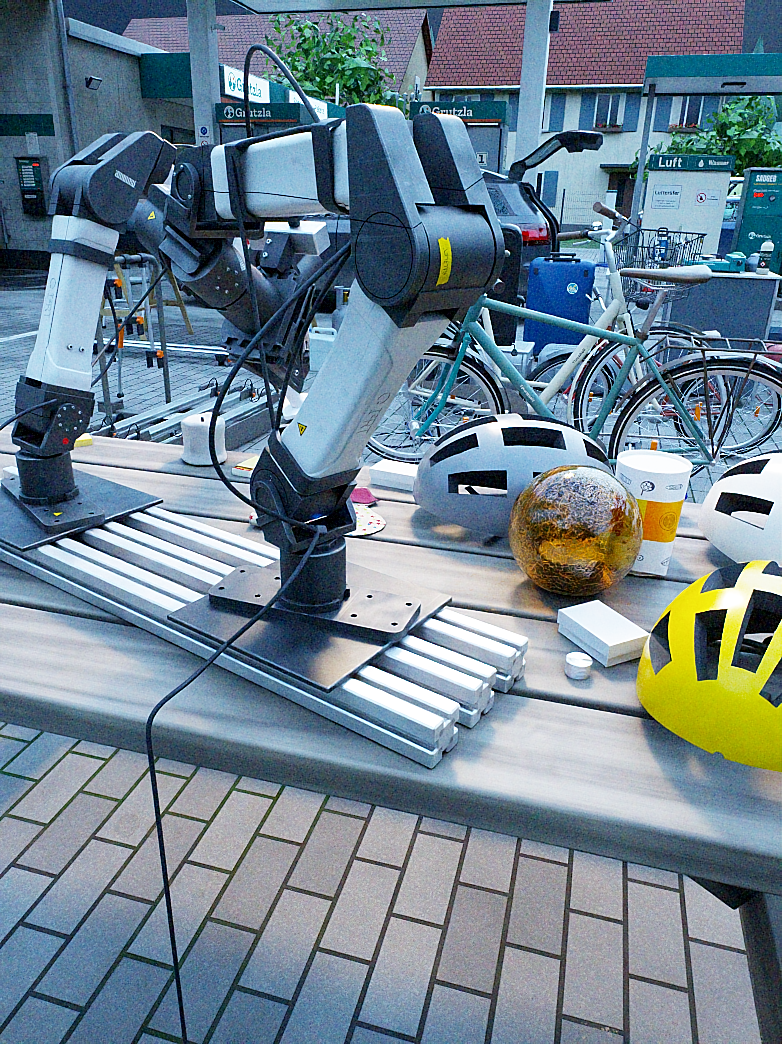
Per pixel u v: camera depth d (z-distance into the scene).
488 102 9.956
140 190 0.903
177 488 1.162
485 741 0.632
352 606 0.720
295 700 0.669
